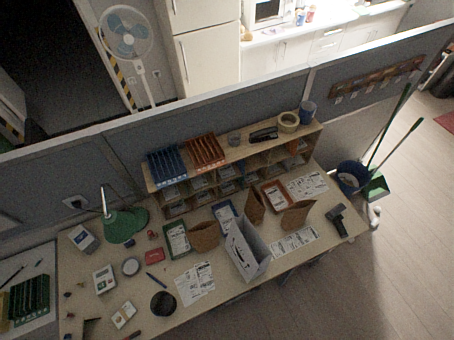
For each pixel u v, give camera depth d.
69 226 1.254
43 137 2.324
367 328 1.587
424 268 1.784
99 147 0.933
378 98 1.551
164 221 1.250
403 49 1.260
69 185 1.029
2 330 1.019
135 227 0.955
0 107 2.200
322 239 1.172
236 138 1.131
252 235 1.010
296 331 1.589
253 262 0.885
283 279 1.602
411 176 2.237
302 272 1.794
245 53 2.131
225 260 1.130
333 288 1.727
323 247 1.150
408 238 1.913
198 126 1.075
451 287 1.708
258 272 1.050
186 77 1.994
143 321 1.001
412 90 1.648
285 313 1.649
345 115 1.540
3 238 1.114
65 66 3.444
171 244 1.174
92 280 1.097
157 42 2.287
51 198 1.044
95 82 3.207
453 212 2.025
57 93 3.097
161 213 1.276
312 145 1.304
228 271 1.102
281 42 2.198
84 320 0.961
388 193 2.142
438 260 1.813
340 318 1.623
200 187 1.173
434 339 1.544
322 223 1.218
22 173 0.887
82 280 1.099
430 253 1.844
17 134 2.396
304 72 1.085
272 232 1.200
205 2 1.619
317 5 2.378
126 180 1.147
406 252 1.853
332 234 1.185
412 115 2.684
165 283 1.081
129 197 1.267
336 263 1.823
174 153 1.104
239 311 1.664
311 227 1.208
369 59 1.208
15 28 4.155
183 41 1.758
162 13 1.757
